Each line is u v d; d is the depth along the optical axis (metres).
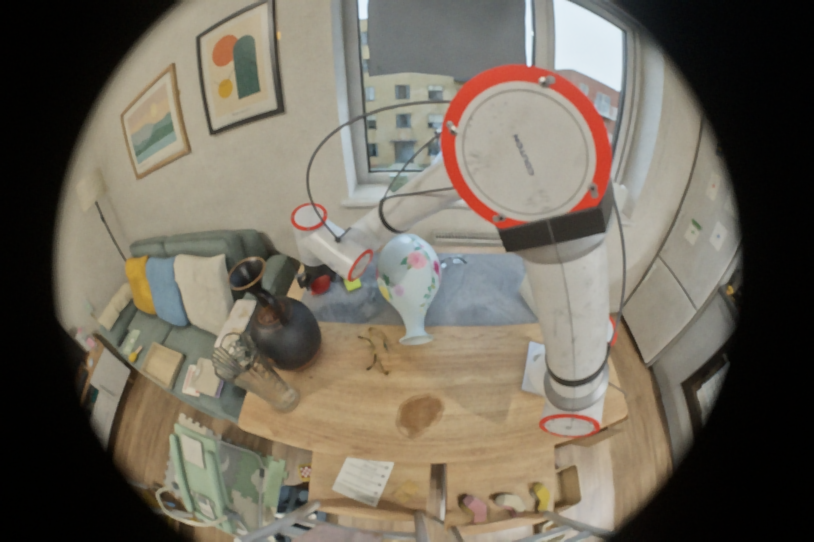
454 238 0.977
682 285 0.705
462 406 0.461
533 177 0.127
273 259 1.108
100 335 0.779
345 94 0.774
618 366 1.060
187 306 0.858
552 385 0.270
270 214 1.037
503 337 0.591
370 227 0.487
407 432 0.423
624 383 0.952
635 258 1.039
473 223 1.017
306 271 0.592
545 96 0.091
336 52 0.594
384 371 0.536
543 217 0.138
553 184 0.121
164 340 0.890
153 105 0.535
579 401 0.228
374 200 0.948
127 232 1.130
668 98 0.346
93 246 0.759
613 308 1.367
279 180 0.917
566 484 0.600
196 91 0.576
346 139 0.860
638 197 0.776
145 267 0.886
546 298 0.193
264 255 1.110
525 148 0.119
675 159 0.541
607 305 0.174
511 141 0.121
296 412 0.451
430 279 0.584
